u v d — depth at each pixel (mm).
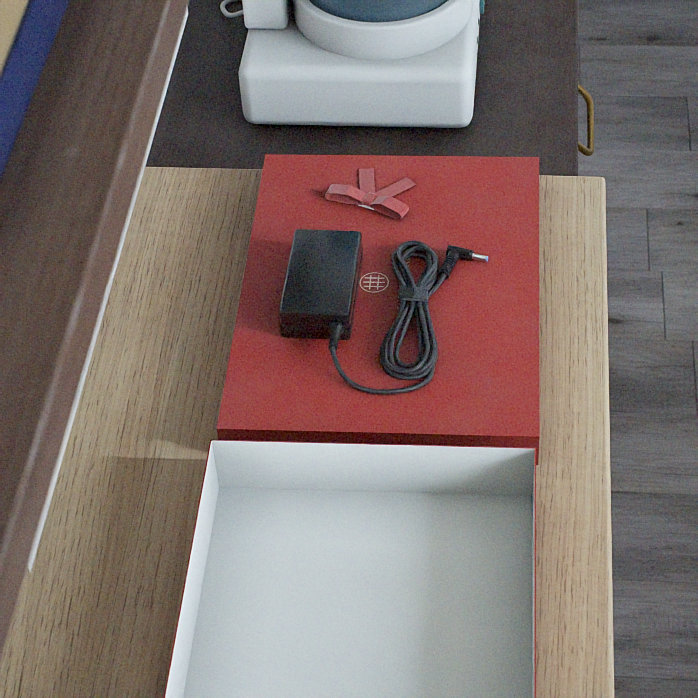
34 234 586
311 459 1152
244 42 1647
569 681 1056
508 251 1295
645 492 2317
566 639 1078
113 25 674
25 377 537
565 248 1339
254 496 1173
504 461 1138
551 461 1184
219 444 1149
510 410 1179
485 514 1152
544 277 1317
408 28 1477
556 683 1055
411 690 1056
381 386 1202
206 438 1215
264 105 1522
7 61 606
